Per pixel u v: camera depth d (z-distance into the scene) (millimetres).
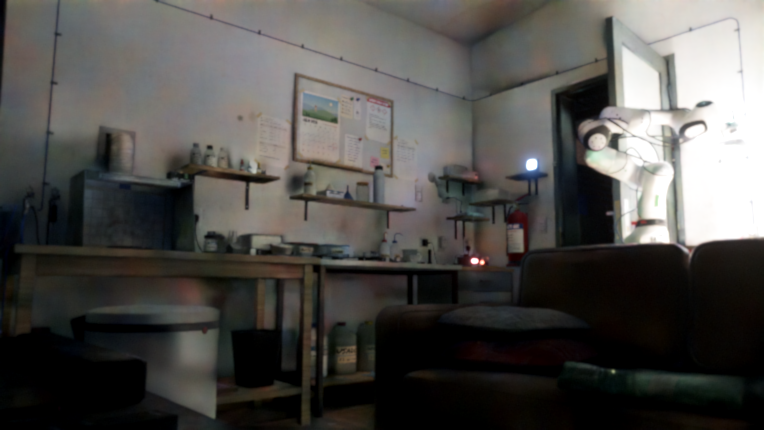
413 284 4053
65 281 2649
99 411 685
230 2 3329
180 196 2739
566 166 4058
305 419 2748
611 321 1665
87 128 2770
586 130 2462
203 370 1342
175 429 582
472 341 1558
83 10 2808
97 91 2815
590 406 1173
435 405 1472
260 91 3403
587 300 1739
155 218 2747
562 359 1418
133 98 2924
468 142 4580
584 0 3931
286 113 3505
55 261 2141
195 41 3168
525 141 4209
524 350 1451
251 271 2652
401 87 4156
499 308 1554
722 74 3213
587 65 3870
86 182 2587
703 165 3248
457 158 4477
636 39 3106
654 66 3283
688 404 1034
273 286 3339
